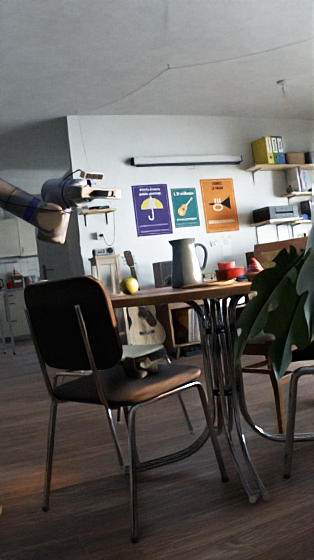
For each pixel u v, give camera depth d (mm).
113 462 2181
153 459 2039
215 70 4233
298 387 3075
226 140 5625
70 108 4736
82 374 2216
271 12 3240
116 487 1891
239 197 5649
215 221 5509
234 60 4049
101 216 5015
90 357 1506
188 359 4680
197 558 1304
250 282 1634
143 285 5151
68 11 2932
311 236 669
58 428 2833
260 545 1325
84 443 2503
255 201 5730
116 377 1766
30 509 1745
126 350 2436
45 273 6437
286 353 913
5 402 3680
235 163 5576
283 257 751
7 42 3201
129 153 5163
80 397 1647
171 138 5359
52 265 6473
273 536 1364
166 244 5272
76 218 4974
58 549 1429
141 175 5203
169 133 5353
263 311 806
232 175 5629
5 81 3847
